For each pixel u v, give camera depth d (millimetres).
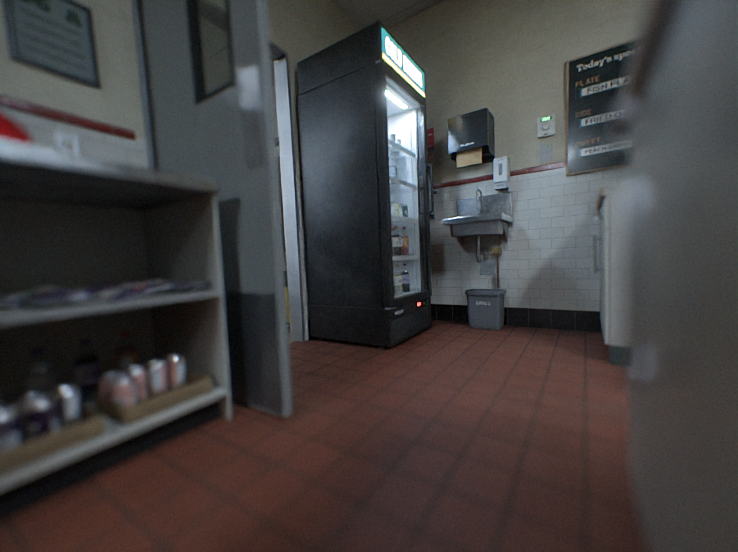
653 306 456
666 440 394
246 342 1314
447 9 2731
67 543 741
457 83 2727
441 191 2868
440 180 2866
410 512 770
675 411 351
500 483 854
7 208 1171
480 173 2678
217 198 1350
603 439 1034
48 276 1253
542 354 1882
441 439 1062
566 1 2292
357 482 878
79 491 907
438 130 2844
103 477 960
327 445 1056
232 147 1271
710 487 257
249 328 1297
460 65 2704
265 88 1152
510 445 1017
